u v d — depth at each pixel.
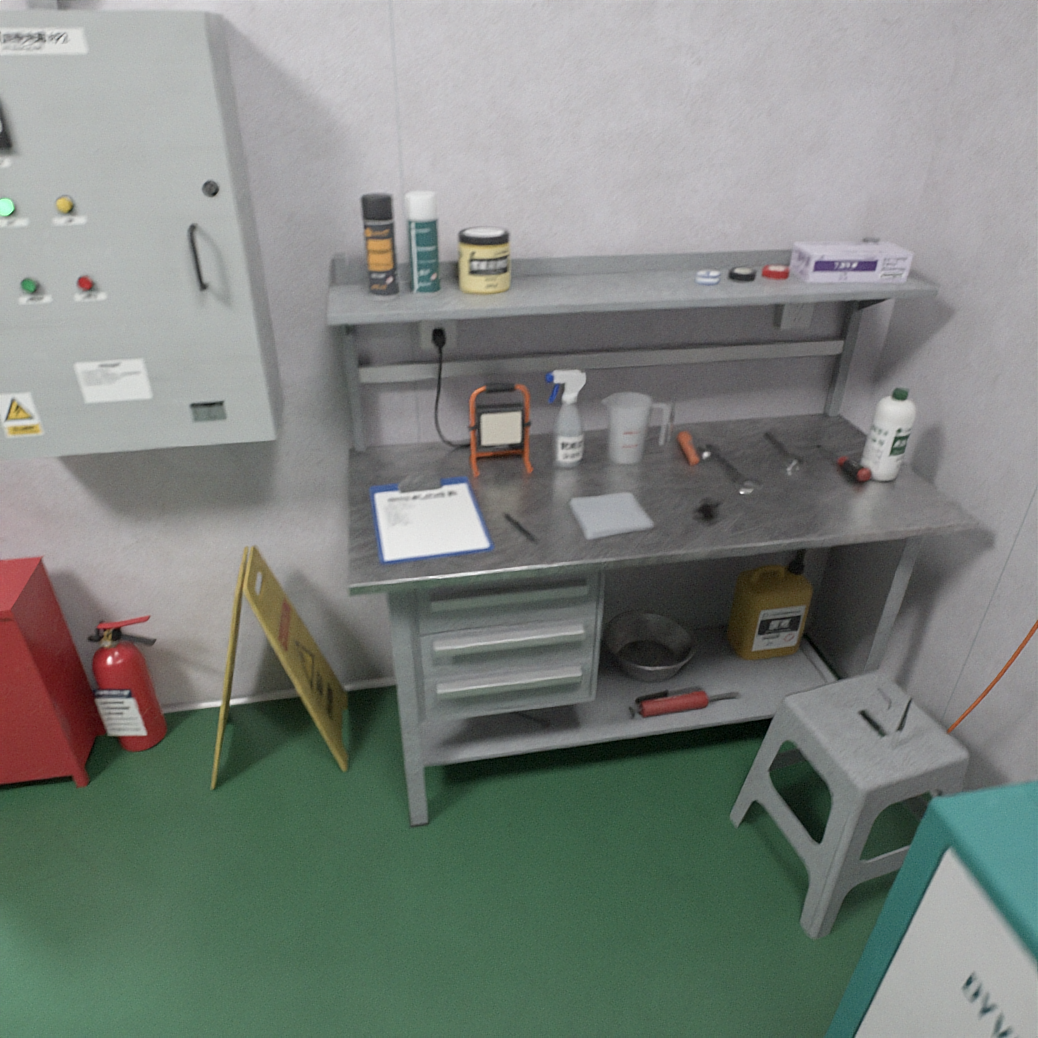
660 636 2.280
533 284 1.718
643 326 1.944
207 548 2.041
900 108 1.780
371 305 1.570
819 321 2.027
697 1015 1.568
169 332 1.529
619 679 2.156
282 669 2.296
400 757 2.141
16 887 1.794
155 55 1.291
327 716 2.078
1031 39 1.540
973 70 1.696
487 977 1.632
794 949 1.686
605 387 2.012
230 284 1.504
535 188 1.725
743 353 1.994
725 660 2.226
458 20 1.532
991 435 1.749
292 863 1.858
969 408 1.808
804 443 1.994
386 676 2.385
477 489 1.774
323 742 2.185
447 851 1.890
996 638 1.788
